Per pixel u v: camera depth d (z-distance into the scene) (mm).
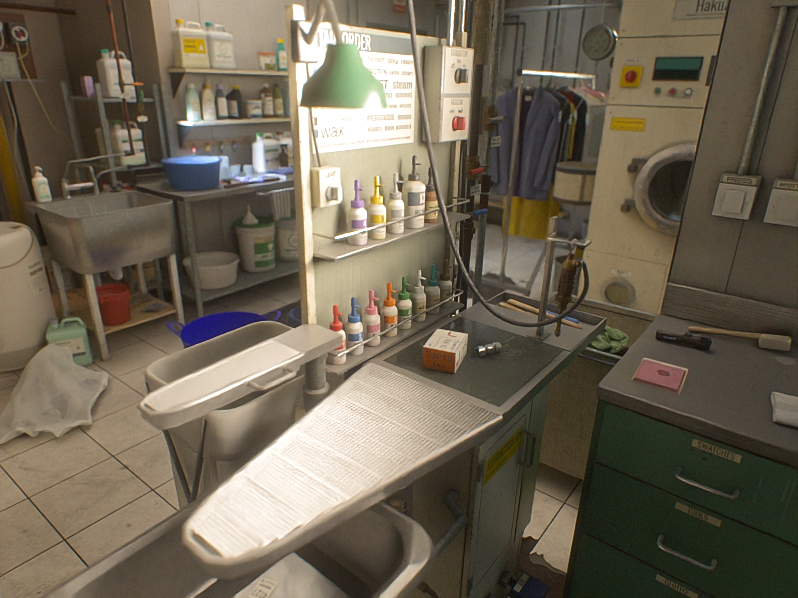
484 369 1254
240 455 1278
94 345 3317
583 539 1393
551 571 1844
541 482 2247
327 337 1121
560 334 1442
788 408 1125
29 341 3008
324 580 994
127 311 3214
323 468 922
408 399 1178
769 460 1063
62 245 2951
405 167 1337
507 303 1755
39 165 4324
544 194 3812
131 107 3896
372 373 1230
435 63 1271
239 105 3863
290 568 1022
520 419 1340
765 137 1375
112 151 3675
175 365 1486
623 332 2374
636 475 1249
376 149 1236
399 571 854
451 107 1330
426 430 1073
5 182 3896
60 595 801
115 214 2932
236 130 4105
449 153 1475
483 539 1346
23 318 2956
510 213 4317
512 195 4000
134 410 2676
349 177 1188
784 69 1313
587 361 1987
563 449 2155
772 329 1467
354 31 1095
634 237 3330
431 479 1305
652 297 3365
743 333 1447
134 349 3279
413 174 1307
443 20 5748
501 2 1544
